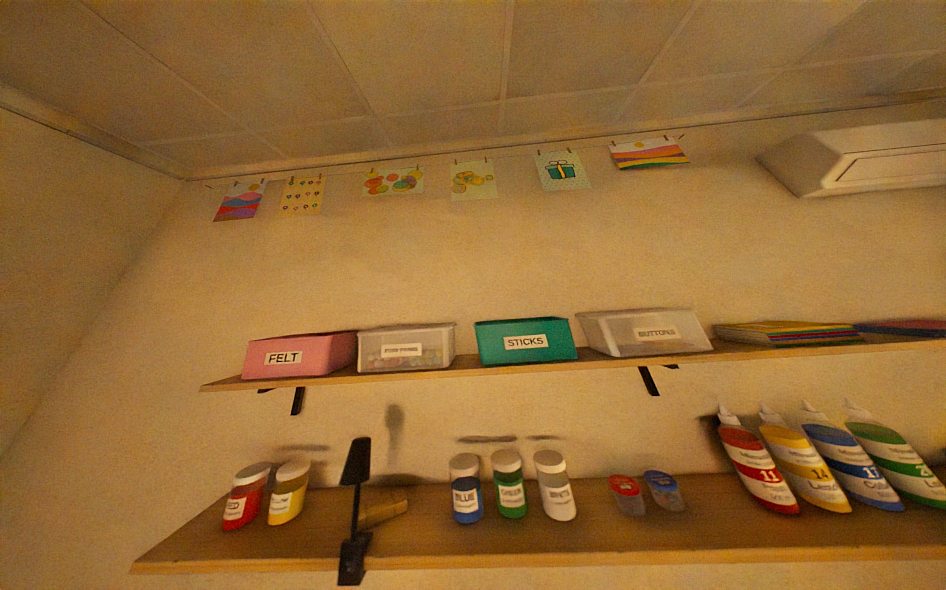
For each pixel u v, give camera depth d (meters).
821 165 0.872
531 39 0.835
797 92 1.159
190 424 0.745
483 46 0.846
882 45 0.953
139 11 0.685
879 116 1.135
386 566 0.439
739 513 0.478
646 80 1.031
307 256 1.023
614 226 0.964
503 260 0.932
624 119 1.252
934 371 0.651
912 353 0.675
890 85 1.158
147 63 0.820
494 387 0.723
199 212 1.217
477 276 0.908
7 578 0.608
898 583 0.489
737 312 0.767
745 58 0.964
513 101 1.082
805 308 0.755
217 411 0.756
